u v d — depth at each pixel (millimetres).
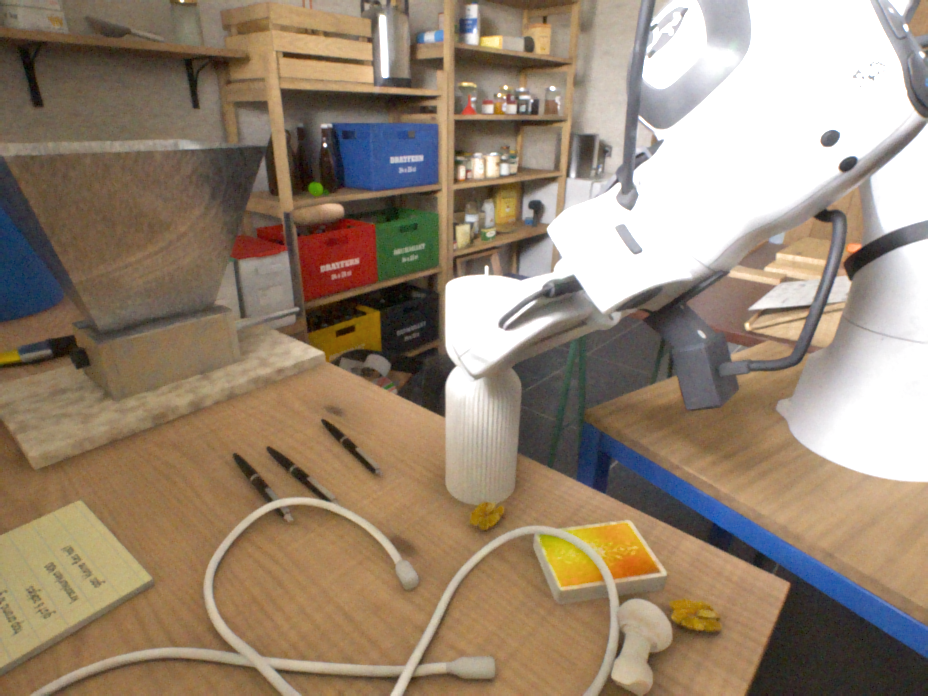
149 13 1861
